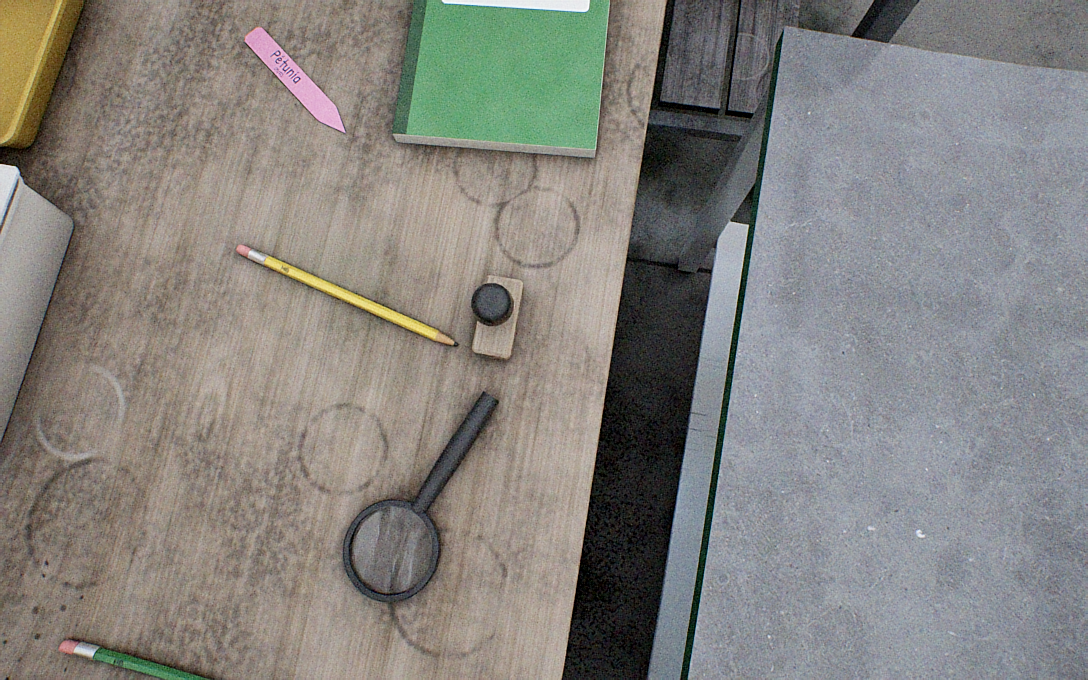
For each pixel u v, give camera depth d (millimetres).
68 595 456
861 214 639
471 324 485
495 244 497
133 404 483
